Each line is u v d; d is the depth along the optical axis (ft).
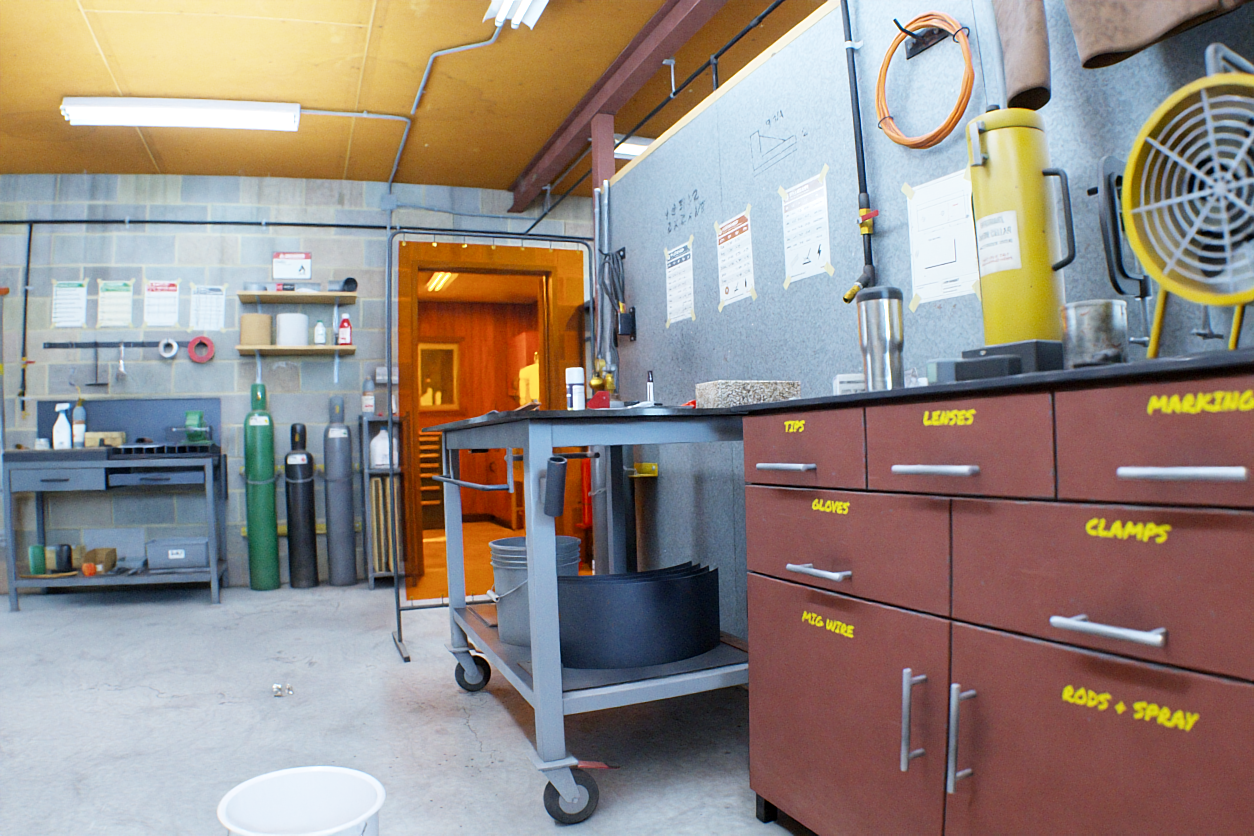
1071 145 4.413
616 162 16.013
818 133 6.866
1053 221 4.020
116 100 10.726
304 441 14.953
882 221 6.137
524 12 9.438
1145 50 3.844
